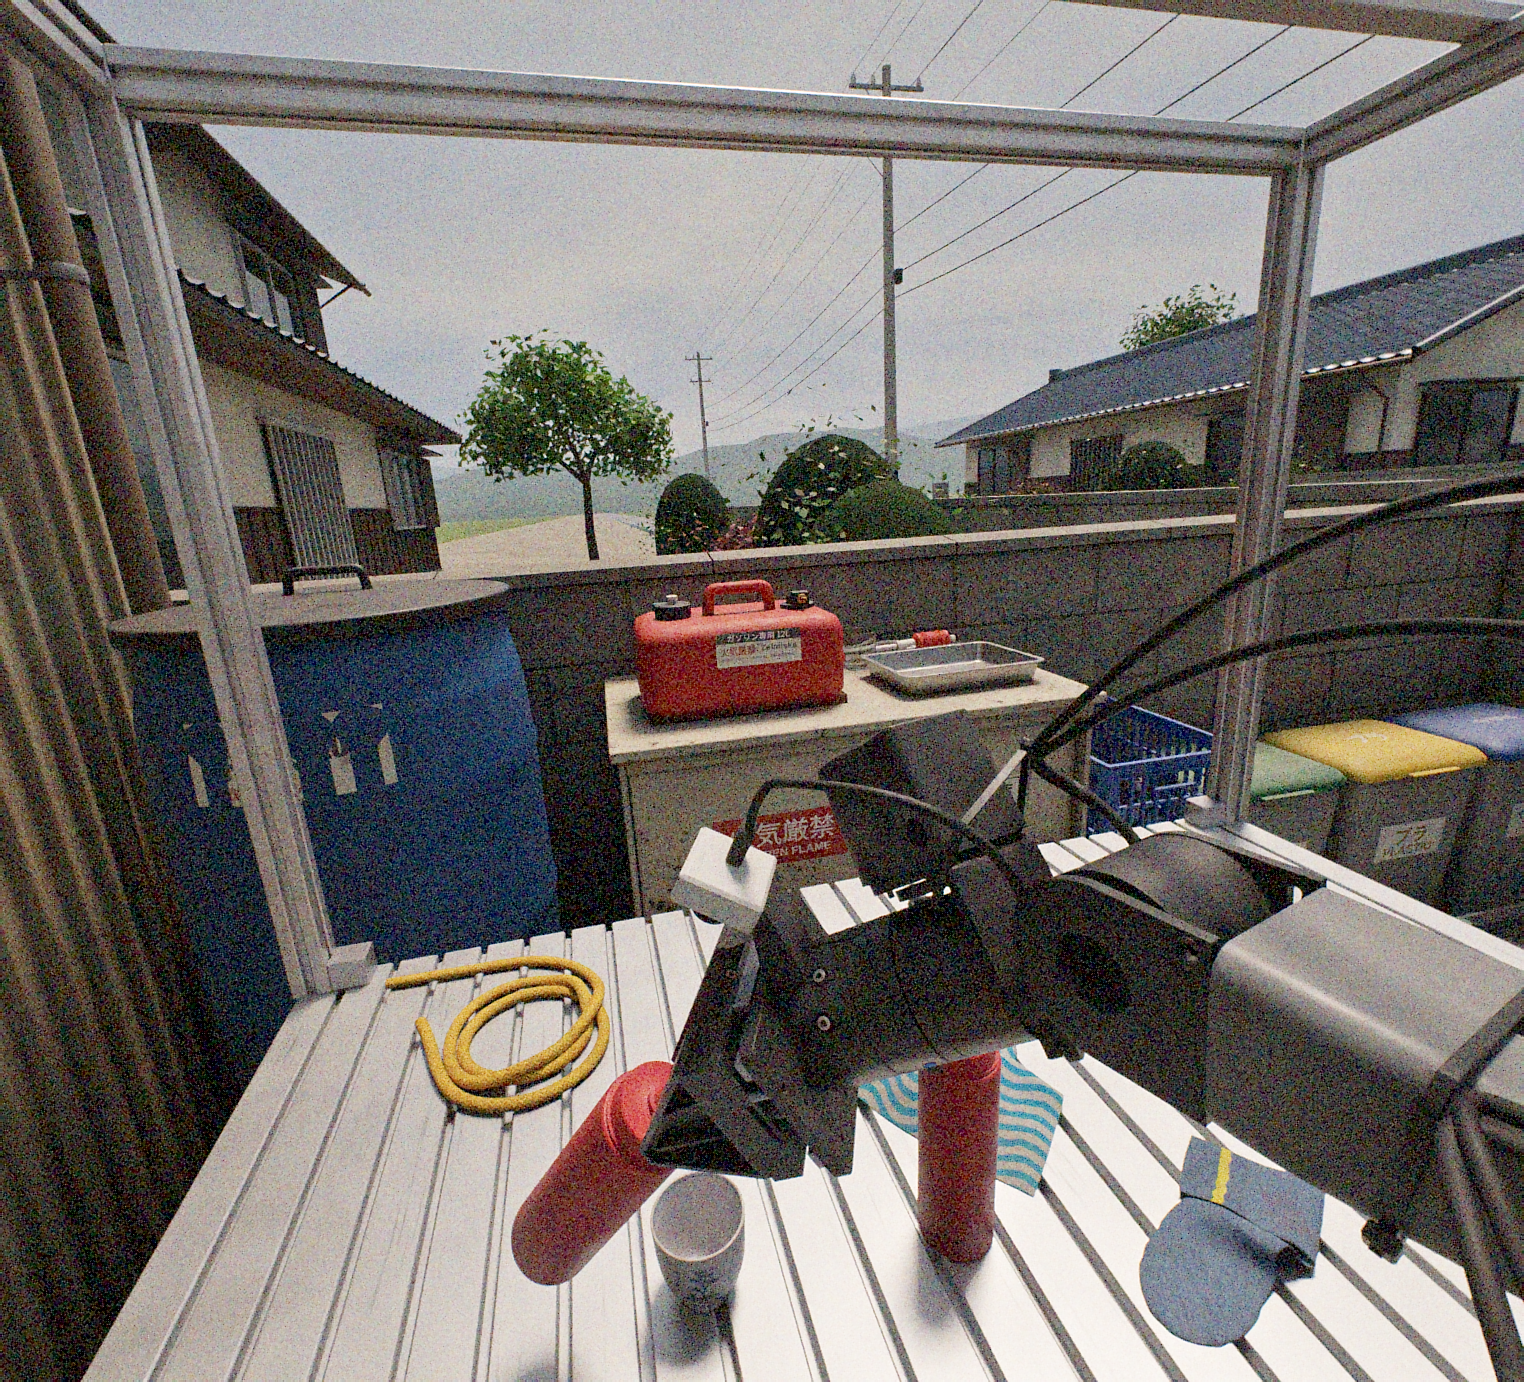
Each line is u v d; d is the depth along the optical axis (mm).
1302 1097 157
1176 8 621
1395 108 757
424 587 1182
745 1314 464
